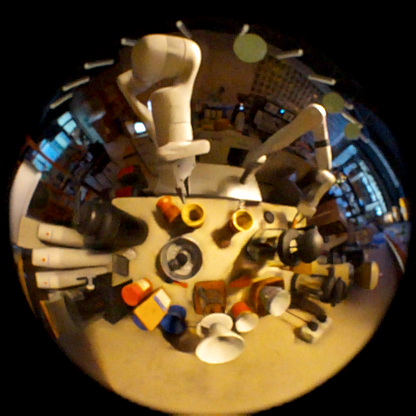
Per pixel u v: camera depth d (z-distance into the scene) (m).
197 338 0.204
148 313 0.181
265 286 0.376
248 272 0.412
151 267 0.377
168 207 0.394
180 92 0.064
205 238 0.455
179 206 0.499
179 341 0.176
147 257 0.391
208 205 0.516
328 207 0.336
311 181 1.377
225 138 0.937
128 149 1.802
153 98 0.060
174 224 0.463
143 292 0.267
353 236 0.625
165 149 0.100
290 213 0.561
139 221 0.374
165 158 0.108
